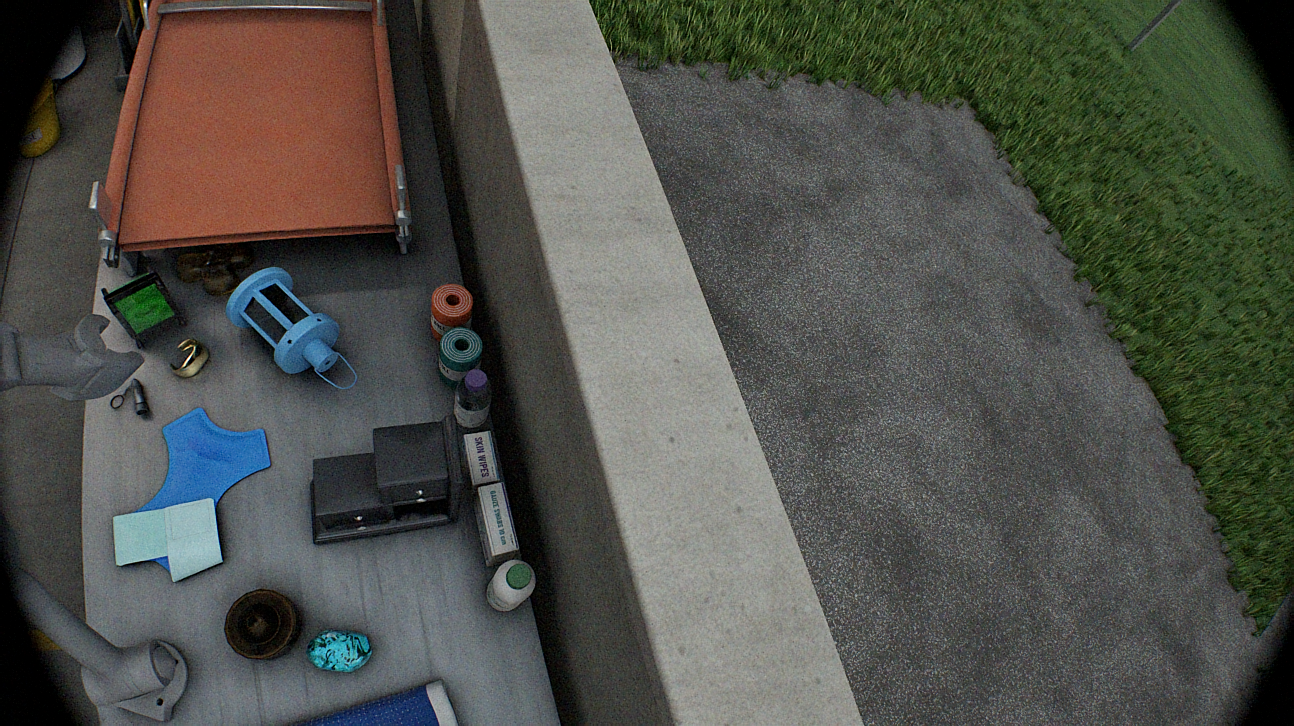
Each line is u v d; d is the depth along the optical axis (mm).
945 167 4444
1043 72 6160
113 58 1935
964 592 2752
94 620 756
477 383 943
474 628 949
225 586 849
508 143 811
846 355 3177
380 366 1090
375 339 1109
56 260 1570
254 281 948
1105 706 2724
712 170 3487
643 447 645
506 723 901
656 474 636
